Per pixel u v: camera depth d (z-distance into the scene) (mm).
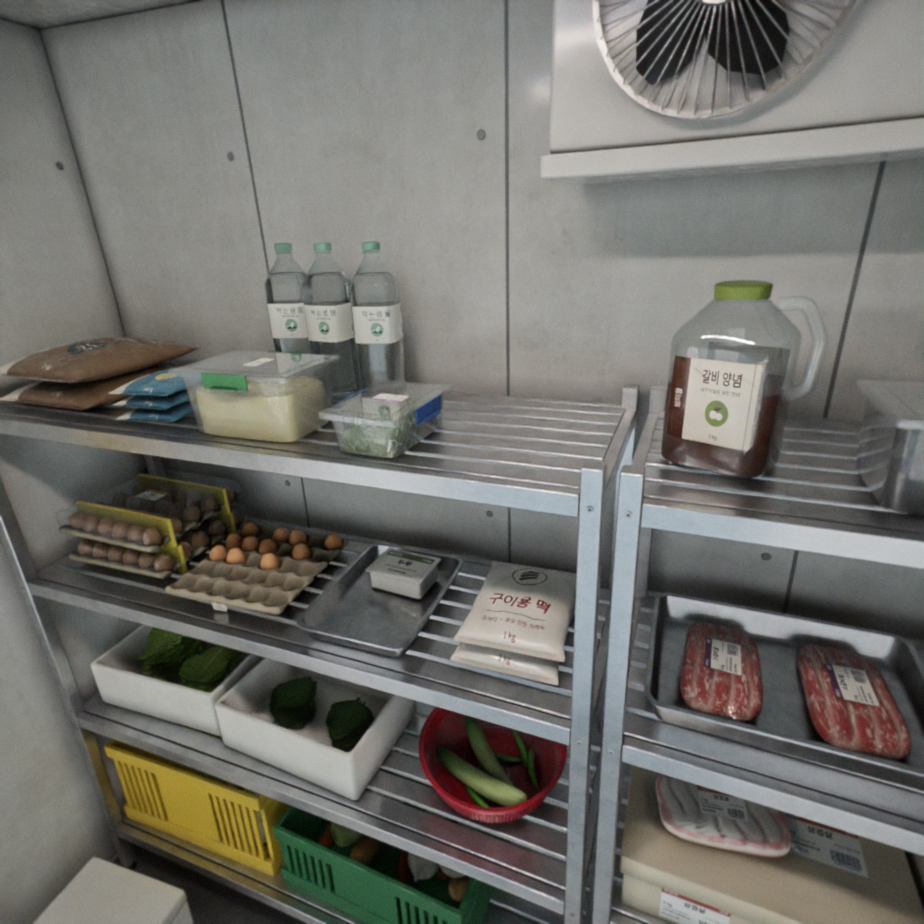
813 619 1095
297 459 948
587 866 1162
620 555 791
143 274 1525
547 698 1003
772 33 674
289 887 1549
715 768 872
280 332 1225
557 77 780
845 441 922
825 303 991
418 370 1326
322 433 1052
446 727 1420
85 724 1561
